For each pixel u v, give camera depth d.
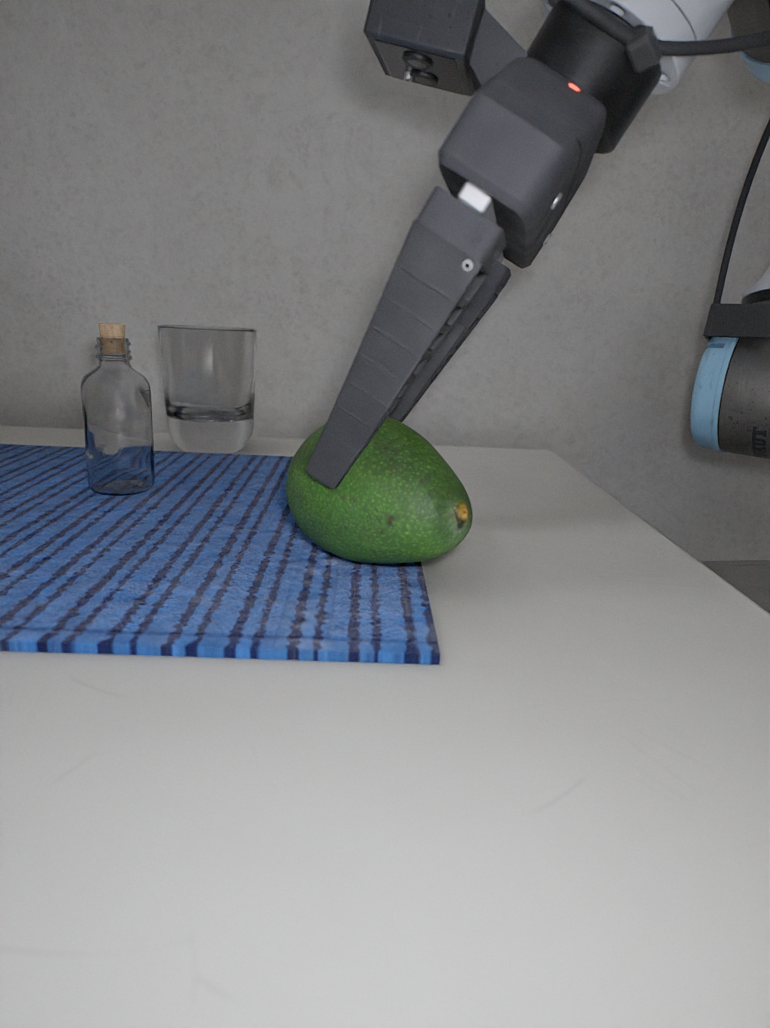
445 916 0.138
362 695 0.216
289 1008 0.118
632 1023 0.119
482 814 0.167
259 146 0.610
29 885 0.140
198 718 0.200
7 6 0.574
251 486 0.445
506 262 0.645
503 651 0.250
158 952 0.127
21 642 0.230
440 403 0.682
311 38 0.587
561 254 0.644
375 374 0.247
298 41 0.588
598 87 0.242
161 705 0.205
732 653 0.257
